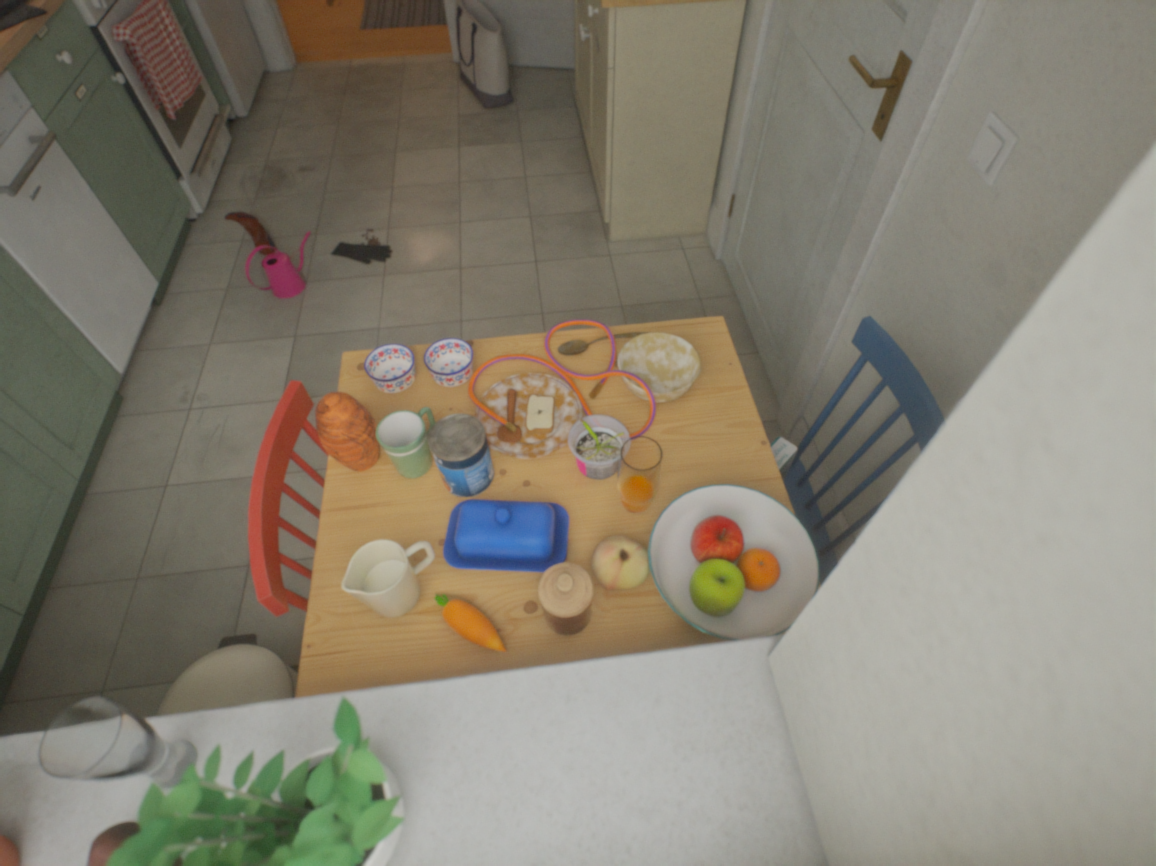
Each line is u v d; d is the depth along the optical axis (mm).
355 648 887
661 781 646
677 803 634
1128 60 788
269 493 942
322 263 2522
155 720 684
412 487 1041
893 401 1394
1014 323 1020
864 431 1533
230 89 3014
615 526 996
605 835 619
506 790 642
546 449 1065
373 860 525
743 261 2273
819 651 570
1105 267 249
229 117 3116
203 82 2742
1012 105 977
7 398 1595
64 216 1855
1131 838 265
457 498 1028
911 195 1252
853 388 1565
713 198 2522
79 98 1979
